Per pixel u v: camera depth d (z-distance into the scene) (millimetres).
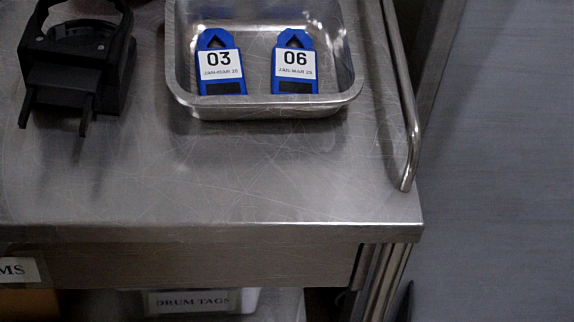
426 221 932
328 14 622
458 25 693
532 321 1151
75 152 525
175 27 572
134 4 629
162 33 612
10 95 550
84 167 518
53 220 489
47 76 507
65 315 1089
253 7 616
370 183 541
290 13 625
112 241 506
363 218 521
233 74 575
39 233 493
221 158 538
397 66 552
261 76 589
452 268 1018
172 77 533
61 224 489
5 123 534
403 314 1065
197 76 573
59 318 1073
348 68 574
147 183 517
